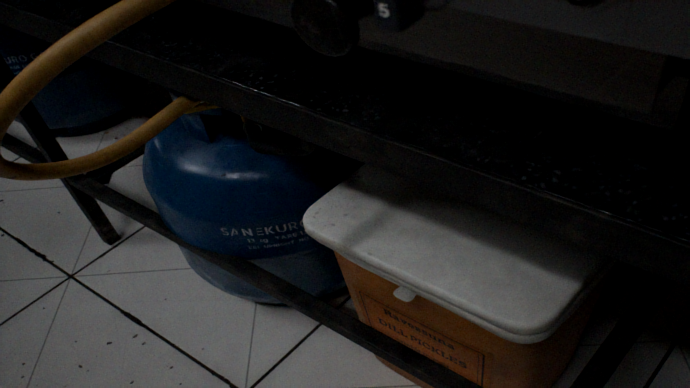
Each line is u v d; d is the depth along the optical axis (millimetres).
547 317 653
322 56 594
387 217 783
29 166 580
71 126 1541
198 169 889
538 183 438
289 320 1114
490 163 459
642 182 429
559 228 443
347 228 776
